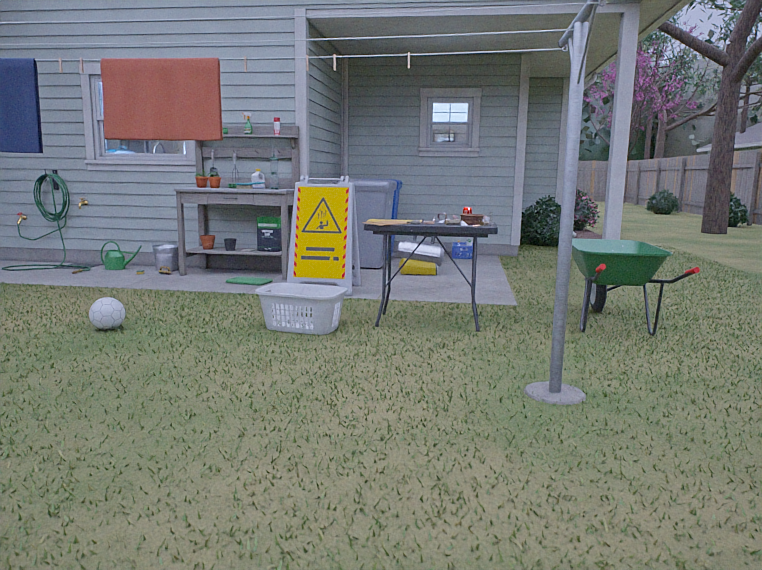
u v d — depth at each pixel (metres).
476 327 4.099
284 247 5.881
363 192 6.491
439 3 5.797
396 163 7.990
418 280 6.035
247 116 6.089
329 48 7.100
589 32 2.447
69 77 6.423
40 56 6.421
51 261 6.842
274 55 6.088
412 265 6.295
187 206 6.498
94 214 6.661
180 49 6.212
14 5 6.359
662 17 5.998
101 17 6.257
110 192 6.588
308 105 6.217
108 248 6.712
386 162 8.006
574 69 2.658
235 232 6.489
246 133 6.107
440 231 3.965
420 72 7.743
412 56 7.727
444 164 7.908
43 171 6.658
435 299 5.127
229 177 6.332
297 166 6.199
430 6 5.813
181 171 6.435
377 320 4.188
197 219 6.520
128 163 6.470
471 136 7.823
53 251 6.817
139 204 6.568
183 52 6.210
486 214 7.951
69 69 6.403
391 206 6.883
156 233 6.609
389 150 7.976
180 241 6.015
